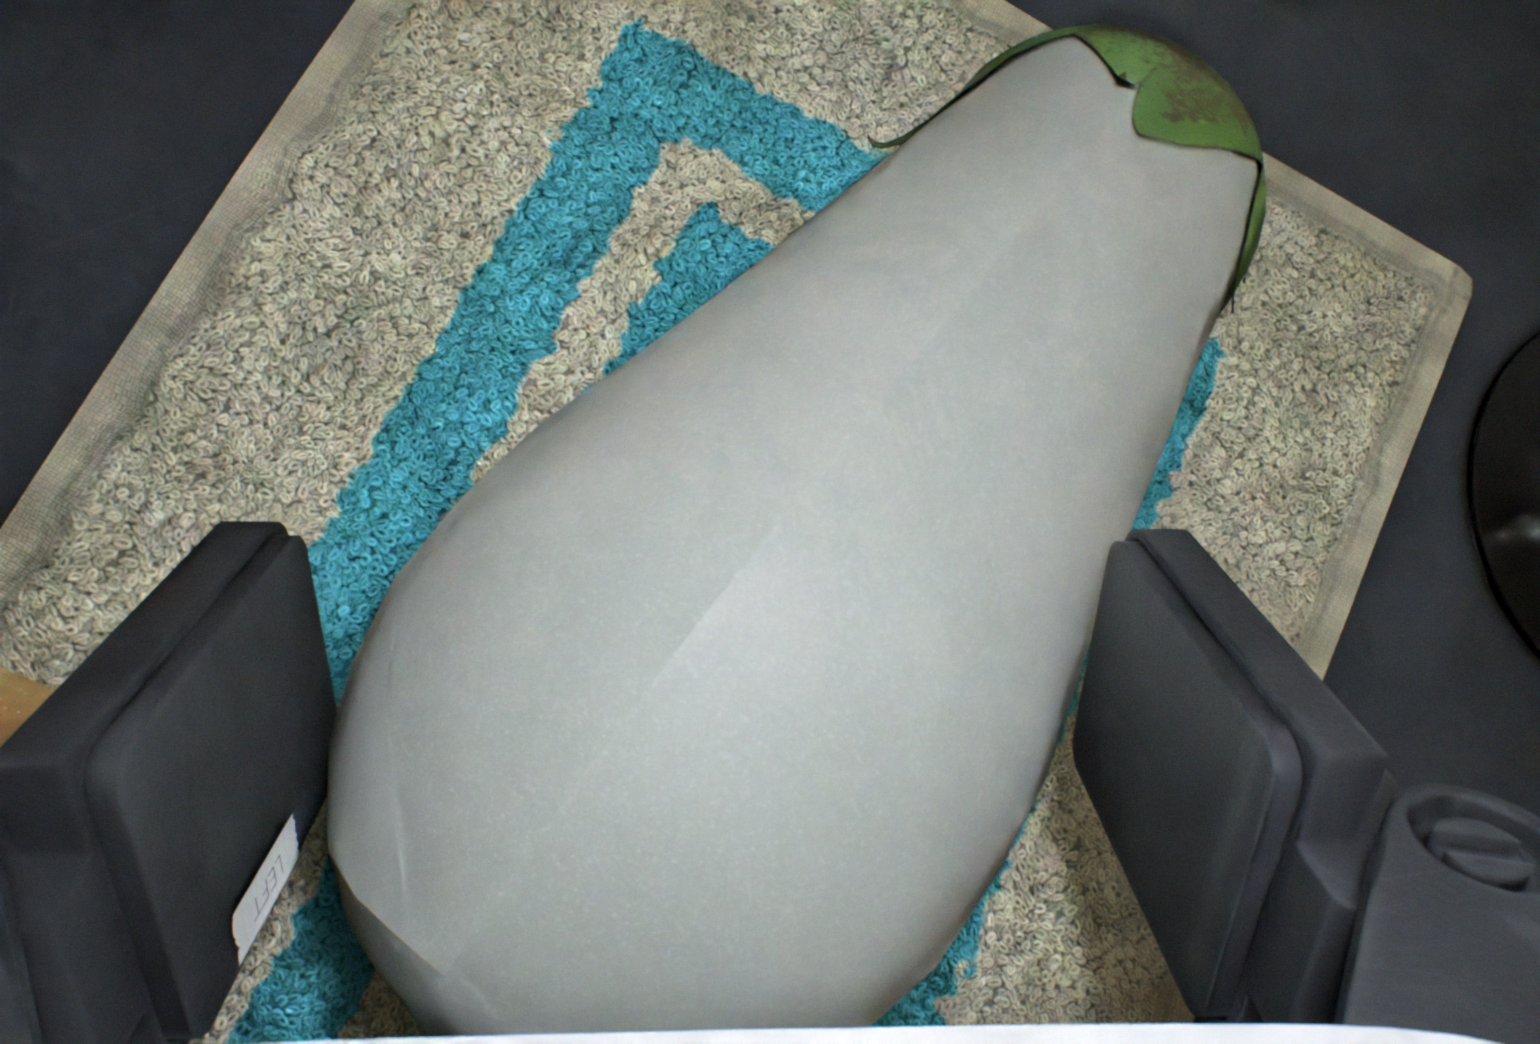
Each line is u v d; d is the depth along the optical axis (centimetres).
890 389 10.5
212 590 9.1
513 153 17.2
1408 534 19.3
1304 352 19.0
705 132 17.8
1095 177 12.5
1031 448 10.9
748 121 17.9
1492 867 7.1
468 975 9.3
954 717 9.8
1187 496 18.2
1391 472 19.0
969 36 18.9
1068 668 11.3
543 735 9.1
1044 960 16.7
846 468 10.0
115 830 7.4
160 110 16.8
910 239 11.8
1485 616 19.3
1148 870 10.1
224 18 17.2
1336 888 7.5
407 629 10.2
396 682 10.0
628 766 8.9
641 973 9.1
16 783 7.1
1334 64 20.5
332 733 11.2
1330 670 18.7
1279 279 19.2
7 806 7.1
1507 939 6.4
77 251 16.3
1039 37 14.7
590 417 10.9
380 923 9.8
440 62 17.2
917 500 10.0
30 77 16.5
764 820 9.0
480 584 9.9
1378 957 6.3
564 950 9.1
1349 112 20.4
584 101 17.5
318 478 16.0
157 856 7.8
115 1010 7.7
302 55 17.3
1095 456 11.5
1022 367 11.1
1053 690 11.0
